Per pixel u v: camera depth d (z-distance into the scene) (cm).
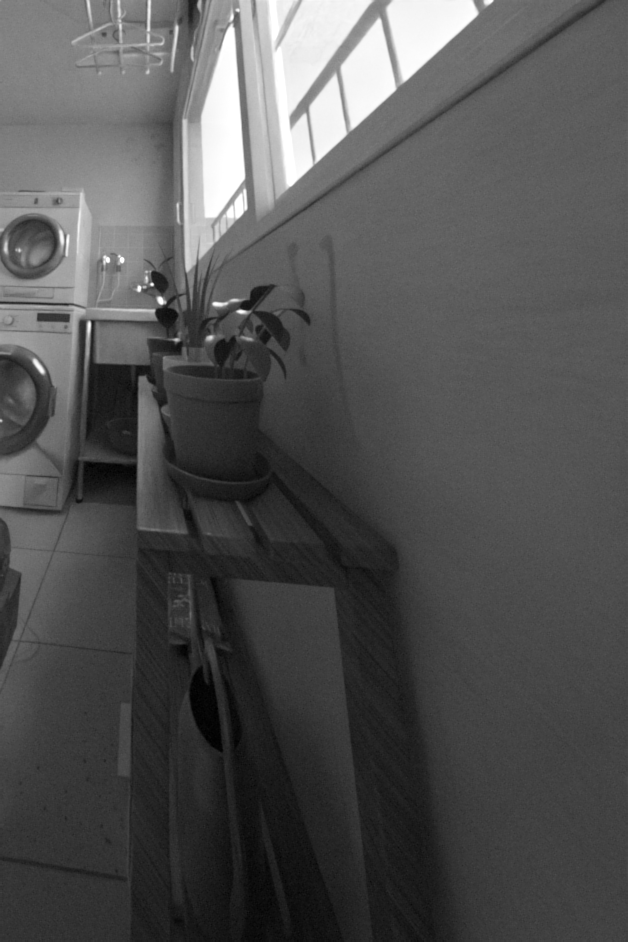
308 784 39.3
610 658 14.6
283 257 48.6
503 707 18.8
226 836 30.9
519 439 18.2
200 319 56.6
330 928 30.8
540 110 17.5
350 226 33.2
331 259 36.4
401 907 21.6
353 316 32.5
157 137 226.3
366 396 30.5
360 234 31.7
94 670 67.9
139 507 29.4
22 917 39.5
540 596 17.2
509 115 19.0
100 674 67.1
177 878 42.5
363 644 25.1
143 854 23.0
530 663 17.5
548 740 16.7
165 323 97.0
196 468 33.4
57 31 159.3
